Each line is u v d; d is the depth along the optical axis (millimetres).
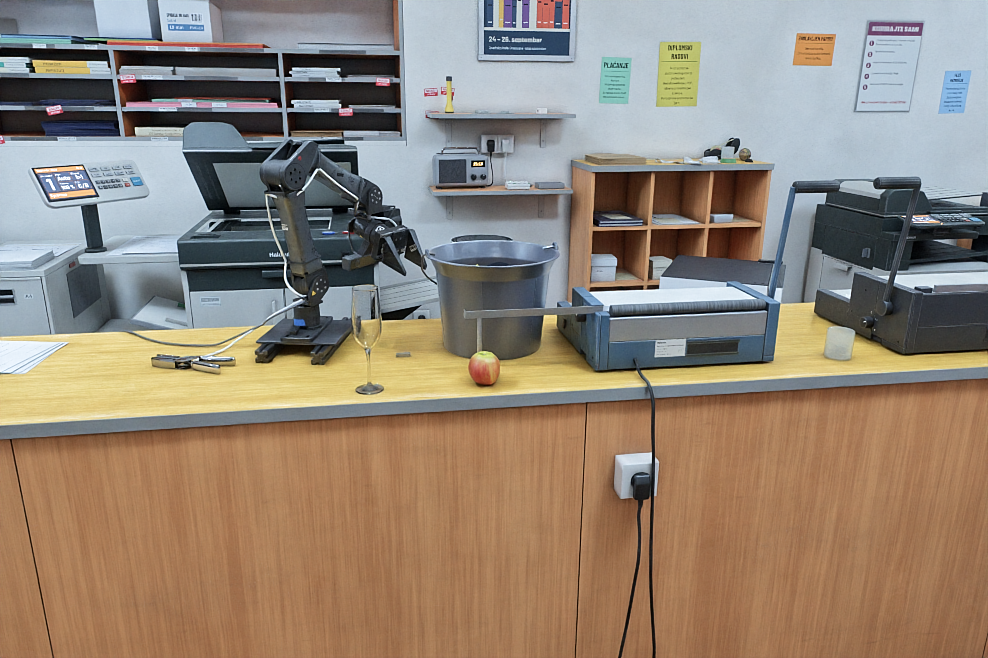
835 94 3850
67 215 3412
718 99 3756
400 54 3447
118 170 2986
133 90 3520
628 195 3780
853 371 1668
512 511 1622
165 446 1451
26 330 2805
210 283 2817
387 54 3437
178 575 1534
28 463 1416
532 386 1570
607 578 1715
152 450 1449
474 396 1516
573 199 3726
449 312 1726
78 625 1530
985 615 1944
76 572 1496
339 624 1632
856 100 3879
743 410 1644
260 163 2959
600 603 1732
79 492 1449
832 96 3851
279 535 1546
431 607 1659
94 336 1879
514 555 1655
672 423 1624
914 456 1758
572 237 3774
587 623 1743
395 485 1557
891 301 1790
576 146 3706
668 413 1615
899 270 3446
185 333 1906
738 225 3619
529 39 3516
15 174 3329
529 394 1534
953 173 4093
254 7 3725
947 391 1720
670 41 3633
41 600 1501
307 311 1771
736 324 1670
